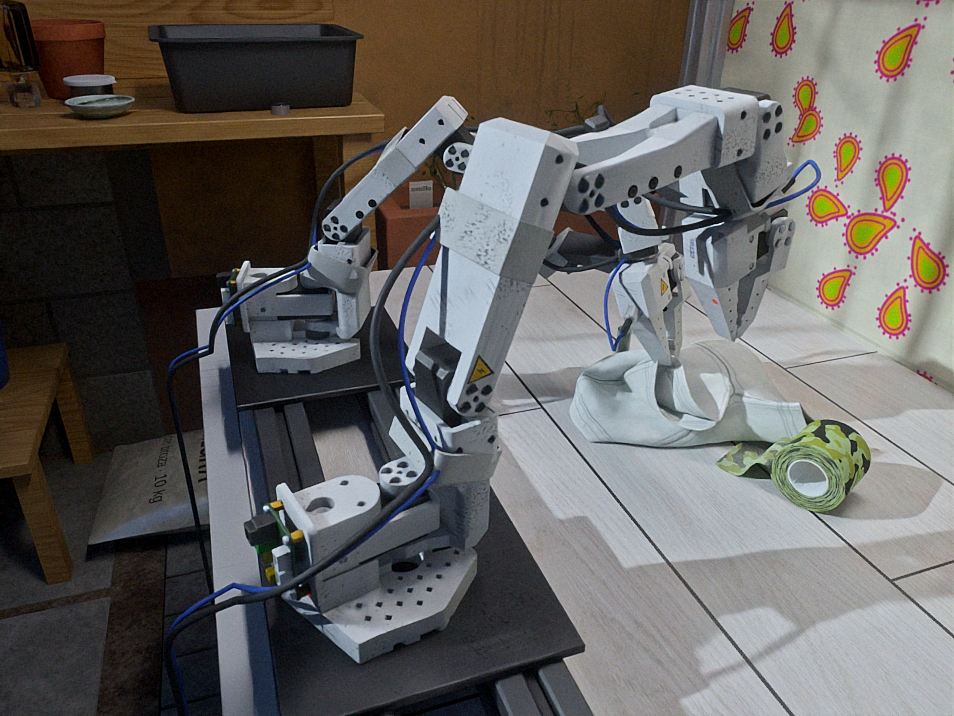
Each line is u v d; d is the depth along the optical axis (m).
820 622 0.472
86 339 1.677
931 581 0.506
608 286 0.589
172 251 1.652
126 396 1.769
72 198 1.536
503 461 0.616
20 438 1.324
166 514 1.466
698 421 0.627
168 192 1.594
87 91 1.166
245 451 0.621
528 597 0.424
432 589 0.408
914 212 0.740
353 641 0.377
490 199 0.360
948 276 0.715
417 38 1.614
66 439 1.769
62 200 1.532
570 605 0.480
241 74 1.149
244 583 0.495
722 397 0.633
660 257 0.610
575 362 0.770
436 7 1.597
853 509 0.571
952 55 0.680
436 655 0.388
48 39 1.176
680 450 0.635
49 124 1.066
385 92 1.644
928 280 0.736
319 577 0.368
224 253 1.692
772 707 0.417
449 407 0.382
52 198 1.524
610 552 0.524
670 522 0.553
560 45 1.722
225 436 0.644
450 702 0.416
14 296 1.587
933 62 0.699
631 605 0.481
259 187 1.650
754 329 0.849
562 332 0.831
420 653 0.389
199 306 1.726
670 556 0.522
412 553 0.416
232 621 0.467
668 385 0.651
